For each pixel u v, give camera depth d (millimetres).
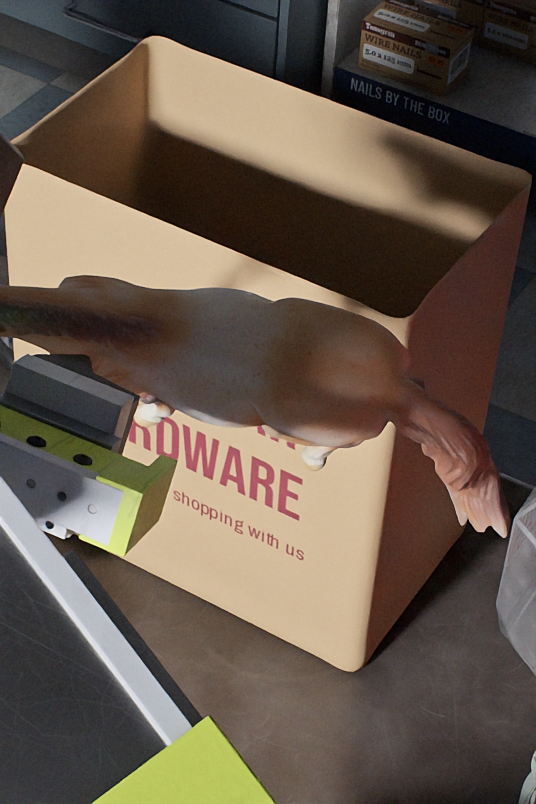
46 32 2941
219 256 815
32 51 2985
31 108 2885
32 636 372
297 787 895
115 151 957
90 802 360
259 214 977
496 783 902
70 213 854
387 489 856
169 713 372
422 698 940
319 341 605
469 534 1030
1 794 355
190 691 937
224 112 947
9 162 473
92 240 857
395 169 906
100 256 861
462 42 2680
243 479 902
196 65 939
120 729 369
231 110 944
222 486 915
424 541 962
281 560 924
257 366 606
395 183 912
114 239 848
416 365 819
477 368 915
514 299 2572
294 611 945
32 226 875
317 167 934
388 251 942
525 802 863
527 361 2472
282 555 921
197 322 614
